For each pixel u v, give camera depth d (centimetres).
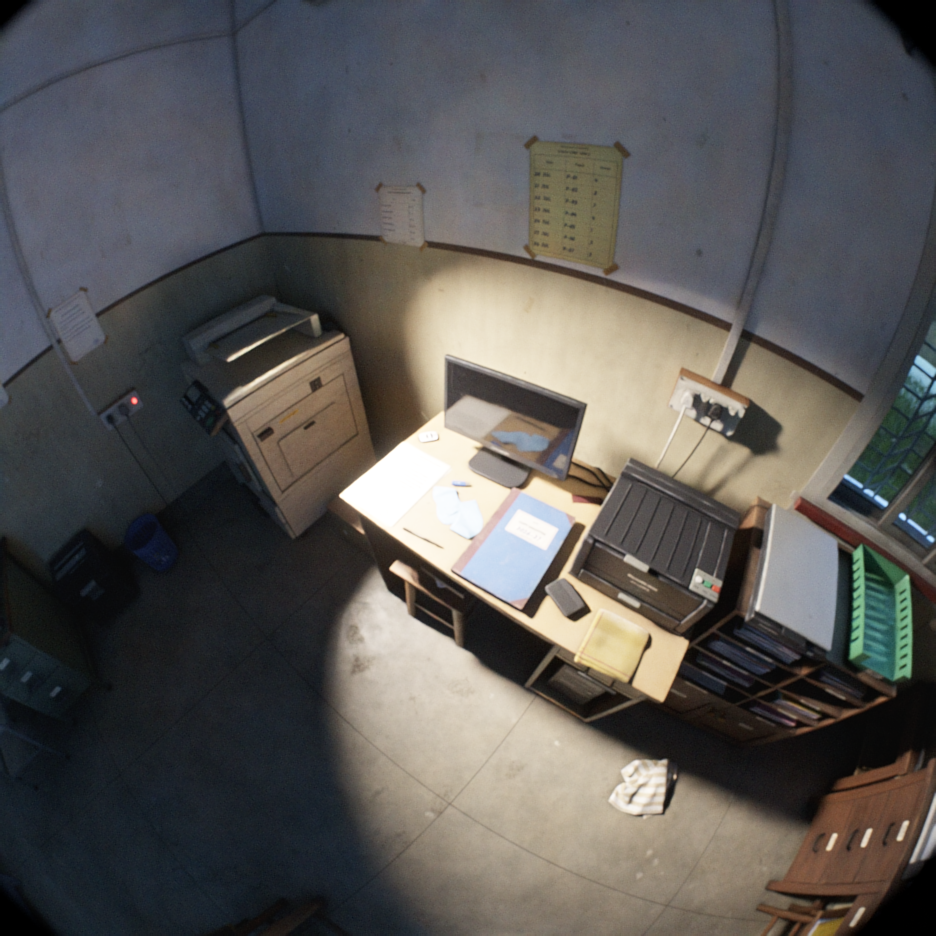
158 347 154.1
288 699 135.5
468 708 134.8
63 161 64.7
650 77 46.1
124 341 136.7
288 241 162.5
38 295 88.0
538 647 152.2
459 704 136.2
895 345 42.2
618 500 89.8
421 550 105.1
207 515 206.8
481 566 98.5
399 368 169.8
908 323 36.9
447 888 78.8
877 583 61.9
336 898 72.2
